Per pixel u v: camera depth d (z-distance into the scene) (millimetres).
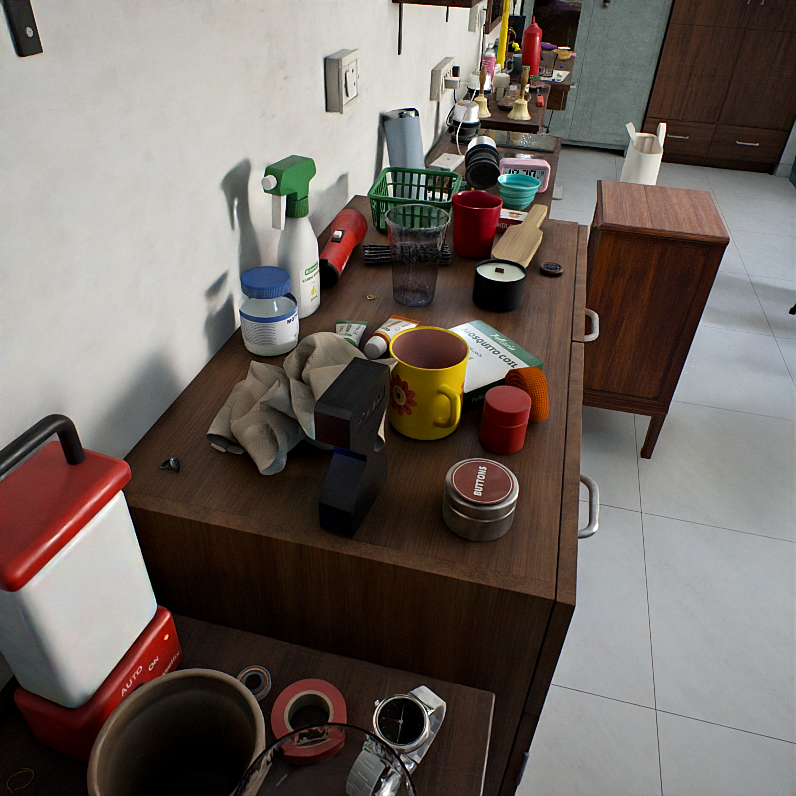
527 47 2769
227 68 763
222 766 512
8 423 524
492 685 667
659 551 1778
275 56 880
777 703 1442
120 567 478
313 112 1049
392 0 1368
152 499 646
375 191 1199
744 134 4387
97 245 592
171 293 728
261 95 860
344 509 592
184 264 744
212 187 776
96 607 462
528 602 579
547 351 893
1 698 561
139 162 631
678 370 1875
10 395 521
